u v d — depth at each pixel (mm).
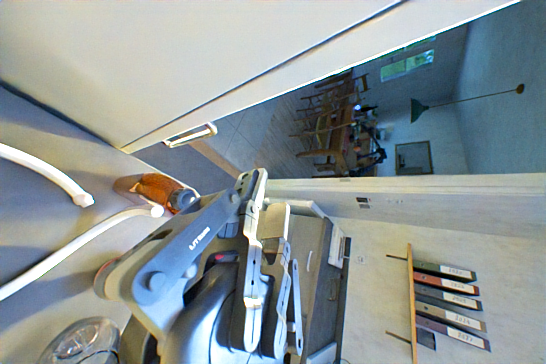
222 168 1625
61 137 275
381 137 4872
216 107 159
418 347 1162
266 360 86
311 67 104
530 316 1002
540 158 1696
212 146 1548
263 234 149
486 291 1127
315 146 3489
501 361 981
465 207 1037
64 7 113
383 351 1237
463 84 3573
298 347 115
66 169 278
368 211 1513
